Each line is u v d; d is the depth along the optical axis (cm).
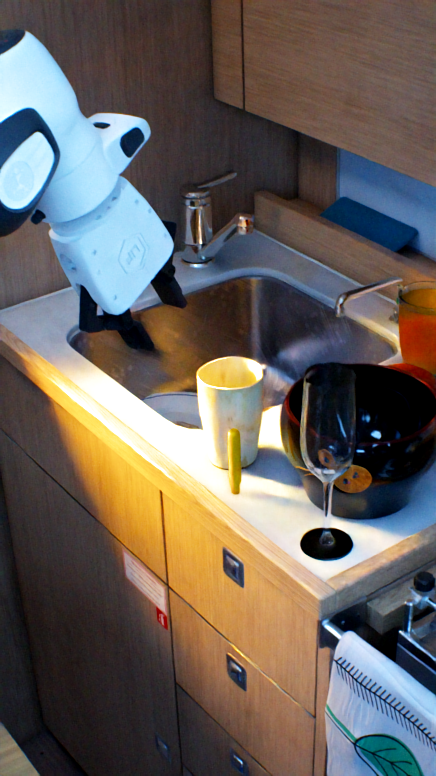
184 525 145.7
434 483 141.9
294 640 132.6
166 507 148.2
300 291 188.4
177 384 193.0
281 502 139.7
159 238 116.4
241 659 145.2
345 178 197.9
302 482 138.0
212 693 155.8
